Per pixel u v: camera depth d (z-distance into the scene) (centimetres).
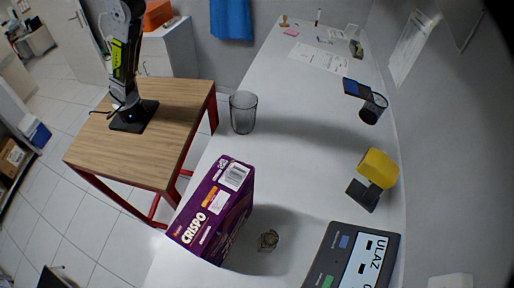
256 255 44.4
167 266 42.9
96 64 188.2
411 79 49.1
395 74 60.7
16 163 142.5
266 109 67.9
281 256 44.2
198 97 66.8
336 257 39.1
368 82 79.2
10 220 127.9
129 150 56.0
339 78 79.2
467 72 23.6
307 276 40.1
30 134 153.2
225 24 131.2
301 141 60.9
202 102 65.5
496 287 9.8
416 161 42.7
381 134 62.9
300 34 101.8
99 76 206.5
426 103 40.6
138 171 52.3
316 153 58.6
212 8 123.0
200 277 41.8
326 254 40.9
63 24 142.3
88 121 63.3
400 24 55.1
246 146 60.0
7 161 130.1
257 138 61.5
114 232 132.0
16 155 141.4
